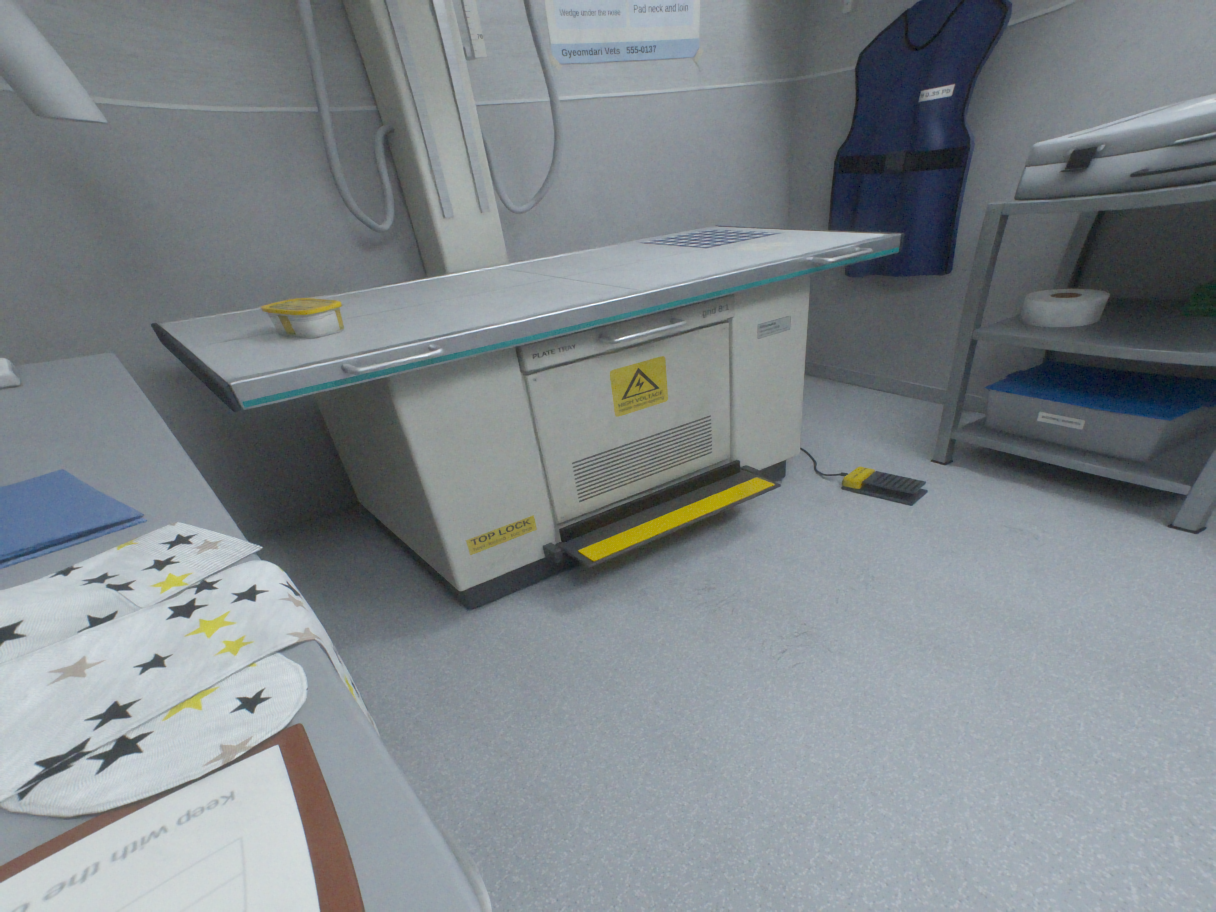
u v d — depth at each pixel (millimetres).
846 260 1633
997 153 2013
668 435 1652
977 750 1151
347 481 2096
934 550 1664
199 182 1591
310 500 2058
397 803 232
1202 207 1782
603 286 1448
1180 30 1749
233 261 1685
